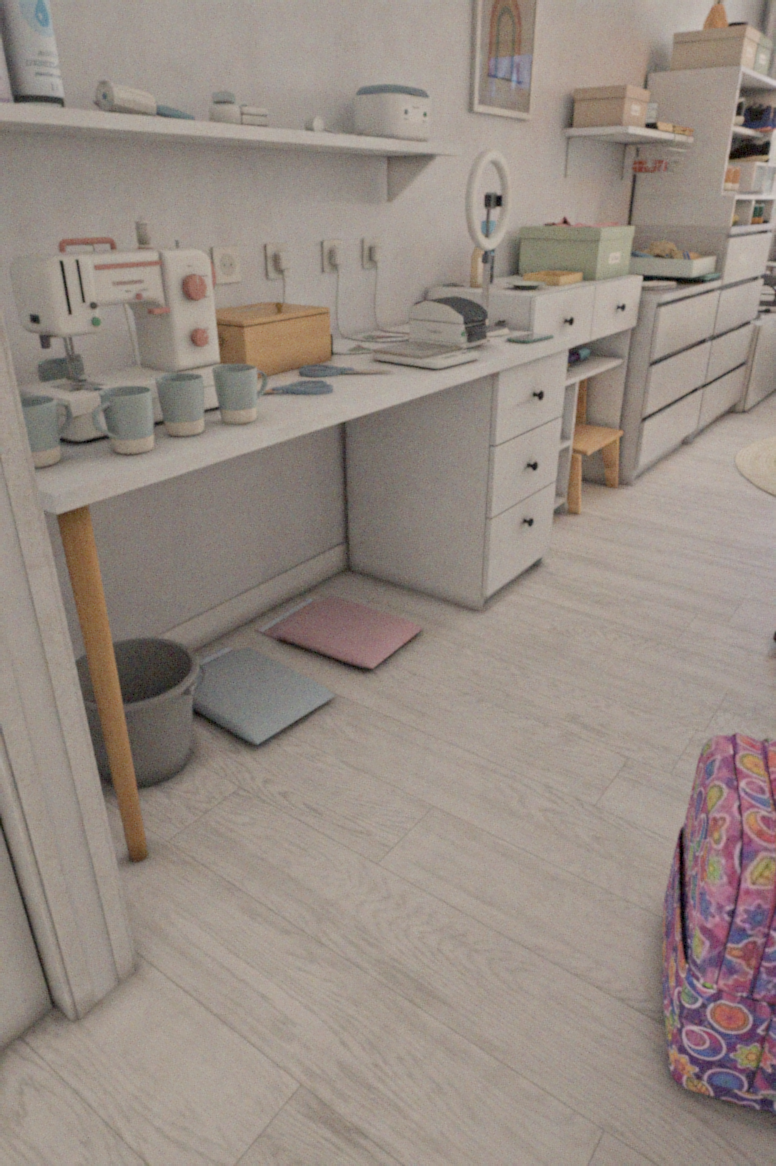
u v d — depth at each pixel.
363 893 1.403
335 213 2.177
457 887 1.415
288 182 2.011
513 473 2.257
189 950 1.296
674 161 3.447
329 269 2.201
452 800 1.619
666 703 1.931
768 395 4.953
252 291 2.007
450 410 2.167
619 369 3.198
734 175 3.628
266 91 1.883
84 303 1.258
